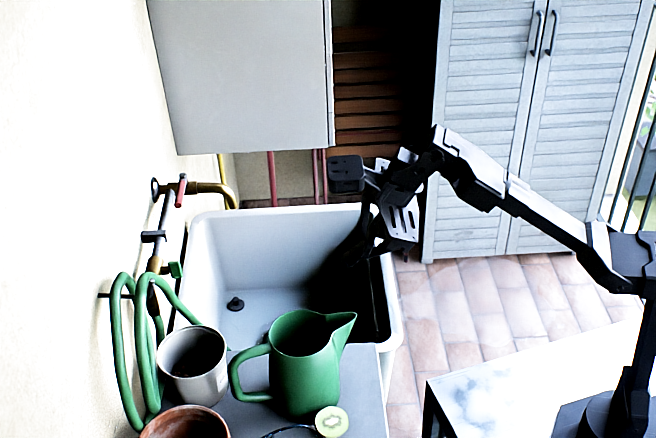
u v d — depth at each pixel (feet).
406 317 8.601
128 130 4.210
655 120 7.759
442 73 7.461
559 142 8.091
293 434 4.004
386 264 5.357
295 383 3.842
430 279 9.099
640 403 3.471
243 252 6.103
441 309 8.688
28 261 2.654
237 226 5.941
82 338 3.201
